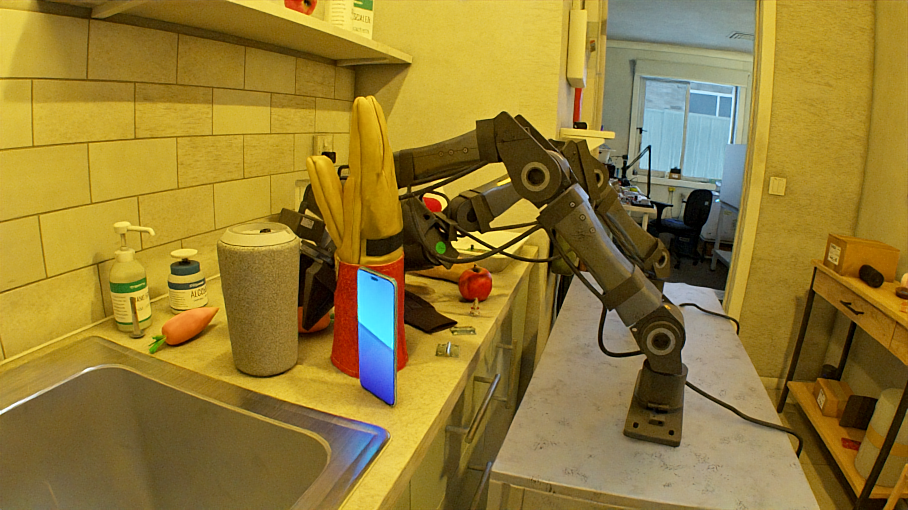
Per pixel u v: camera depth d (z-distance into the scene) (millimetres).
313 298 700
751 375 724
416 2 1355
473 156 639
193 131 857
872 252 1582
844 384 1799
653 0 3498
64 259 612
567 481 486
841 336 2063
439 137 1429
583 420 605
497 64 1335
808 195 2085
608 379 717
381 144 588
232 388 549
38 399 460
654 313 592
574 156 863
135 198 742
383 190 587
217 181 946
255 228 612
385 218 592
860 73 1872
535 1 1266
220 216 969
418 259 838
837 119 1961
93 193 654
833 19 1854
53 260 592
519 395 1542
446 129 1418
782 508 417
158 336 622
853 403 1577
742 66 4918
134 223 746
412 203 662
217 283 932
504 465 512
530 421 601
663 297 632
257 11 731
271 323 573
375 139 563
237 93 962
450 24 1344
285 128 1153
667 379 594
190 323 659
